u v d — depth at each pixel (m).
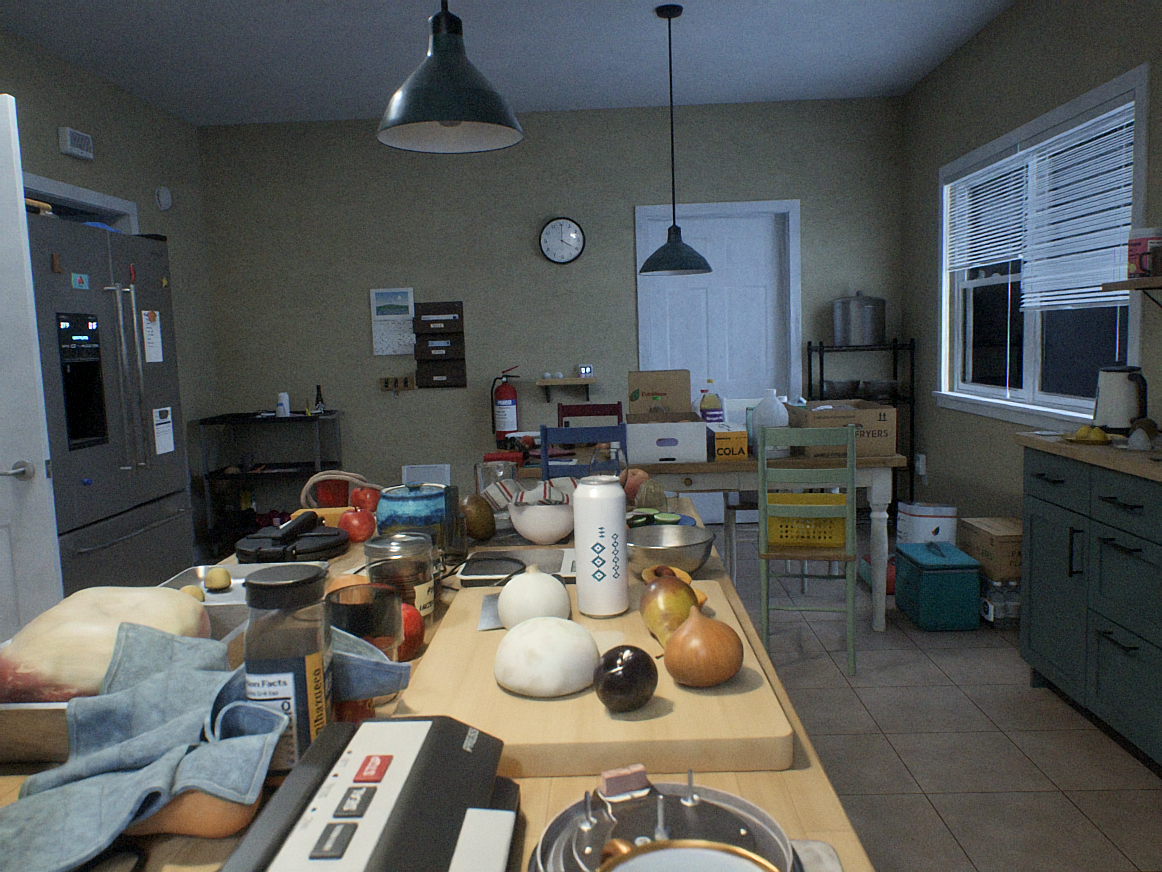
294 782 0.625
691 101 5.546
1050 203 3.765
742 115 5.617
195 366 5.598
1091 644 2.683
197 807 0.672
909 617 3.918
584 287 5.758
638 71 4.877
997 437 4.344
